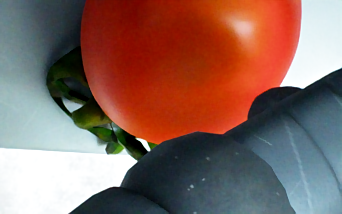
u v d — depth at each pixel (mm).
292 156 90
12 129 246
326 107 95
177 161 88
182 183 85
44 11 235
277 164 90
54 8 235
